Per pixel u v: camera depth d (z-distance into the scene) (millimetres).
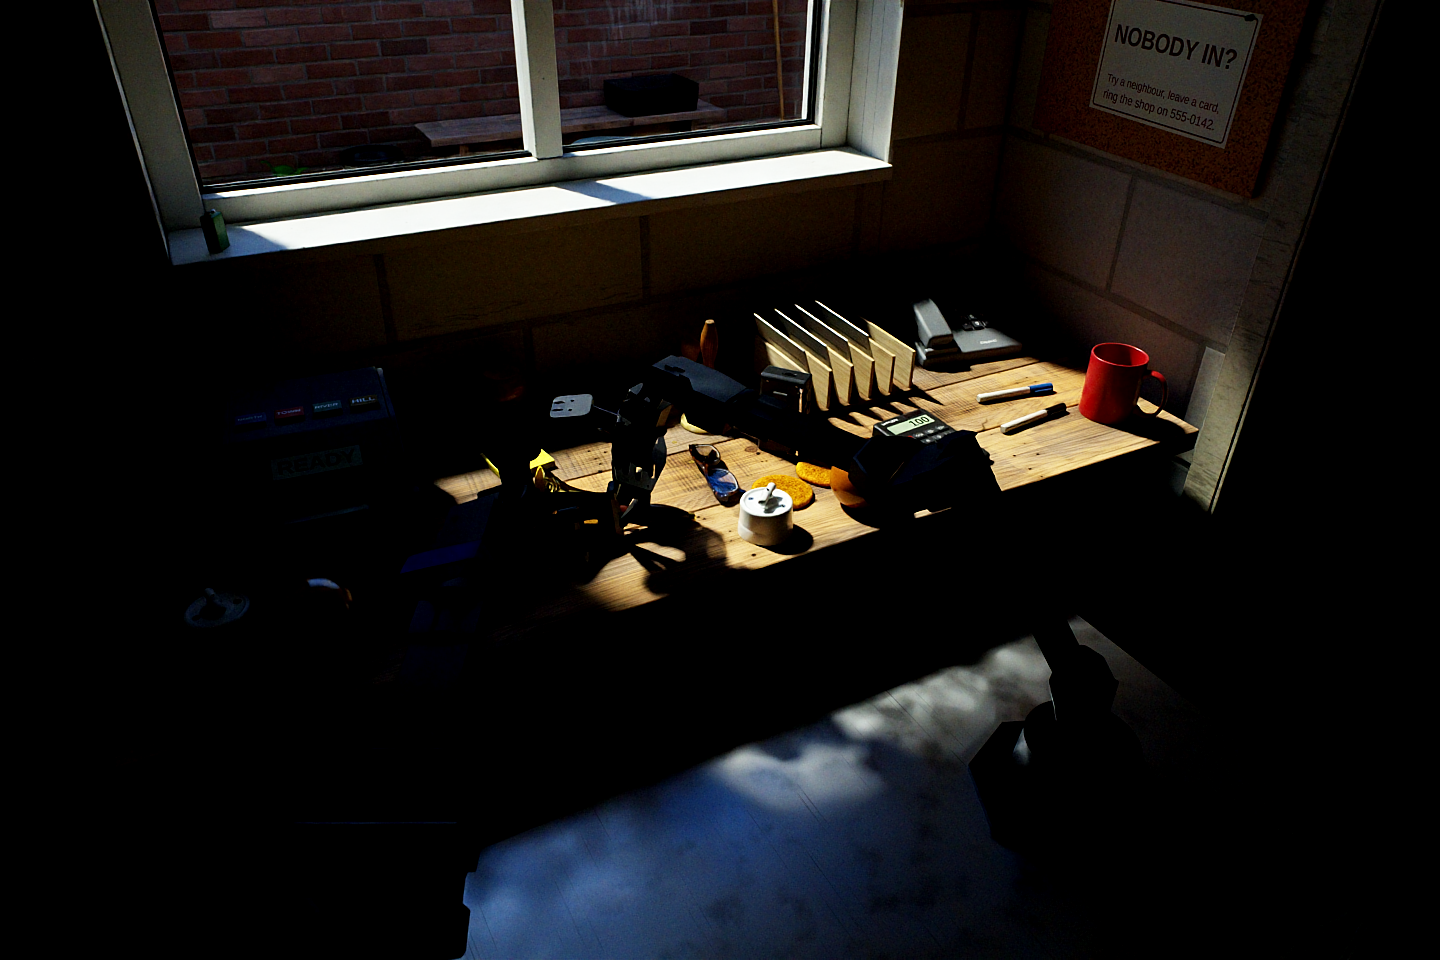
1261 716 2253
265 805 1054
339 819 569
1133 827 1041
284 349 1382
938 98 1683
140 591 1143
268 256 1295
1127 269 1616
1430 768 2134
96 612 1440
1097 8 1532
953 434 1022
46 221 1181
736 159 1702
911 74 1636
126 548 1210
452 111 4859
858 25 1679
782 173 1631
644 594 1152
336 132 4668
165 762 950
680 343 1682
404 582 722
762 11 5343
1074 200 1679
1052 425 1500
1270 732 2213
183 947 1749
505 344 1535
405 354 1468
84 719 1512
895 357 1527
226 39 4291
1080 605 1720
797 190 1618
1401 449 2120
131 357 1297
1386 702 2296
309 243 1322
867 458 1016
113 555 1198
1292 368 1472
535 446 875
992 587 2134
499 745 1169
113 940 1739
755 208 1622
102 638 1463
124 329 1277
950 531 1368
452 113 4864
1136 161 1550
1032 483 1369
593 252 1527
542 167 1553
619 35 5053
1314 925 987
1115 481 1495
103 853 1643
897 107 1654
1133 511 1577
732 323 1711
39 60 1106
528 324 1537
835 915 988
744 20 5320
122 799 1610
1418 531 2372
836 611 1338
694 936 967
